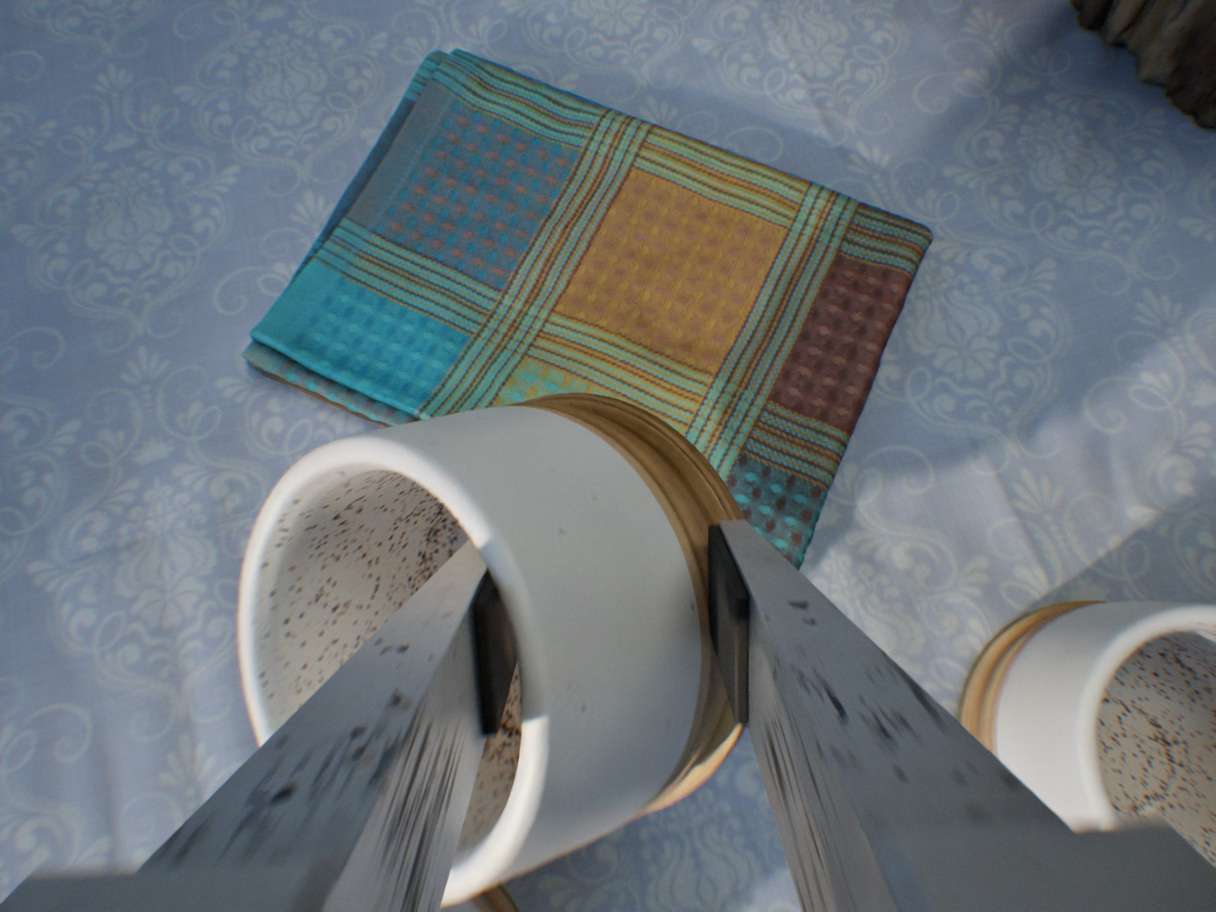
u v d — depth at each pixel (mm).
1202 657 245
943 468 287
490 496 118
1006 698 231
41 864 256
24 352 318
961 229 319
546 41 360
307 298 300
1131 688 252
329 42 366
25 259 333
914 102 341
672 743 135
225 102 356
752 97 345
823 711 74
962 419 292
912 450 289
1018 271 312
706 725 144
